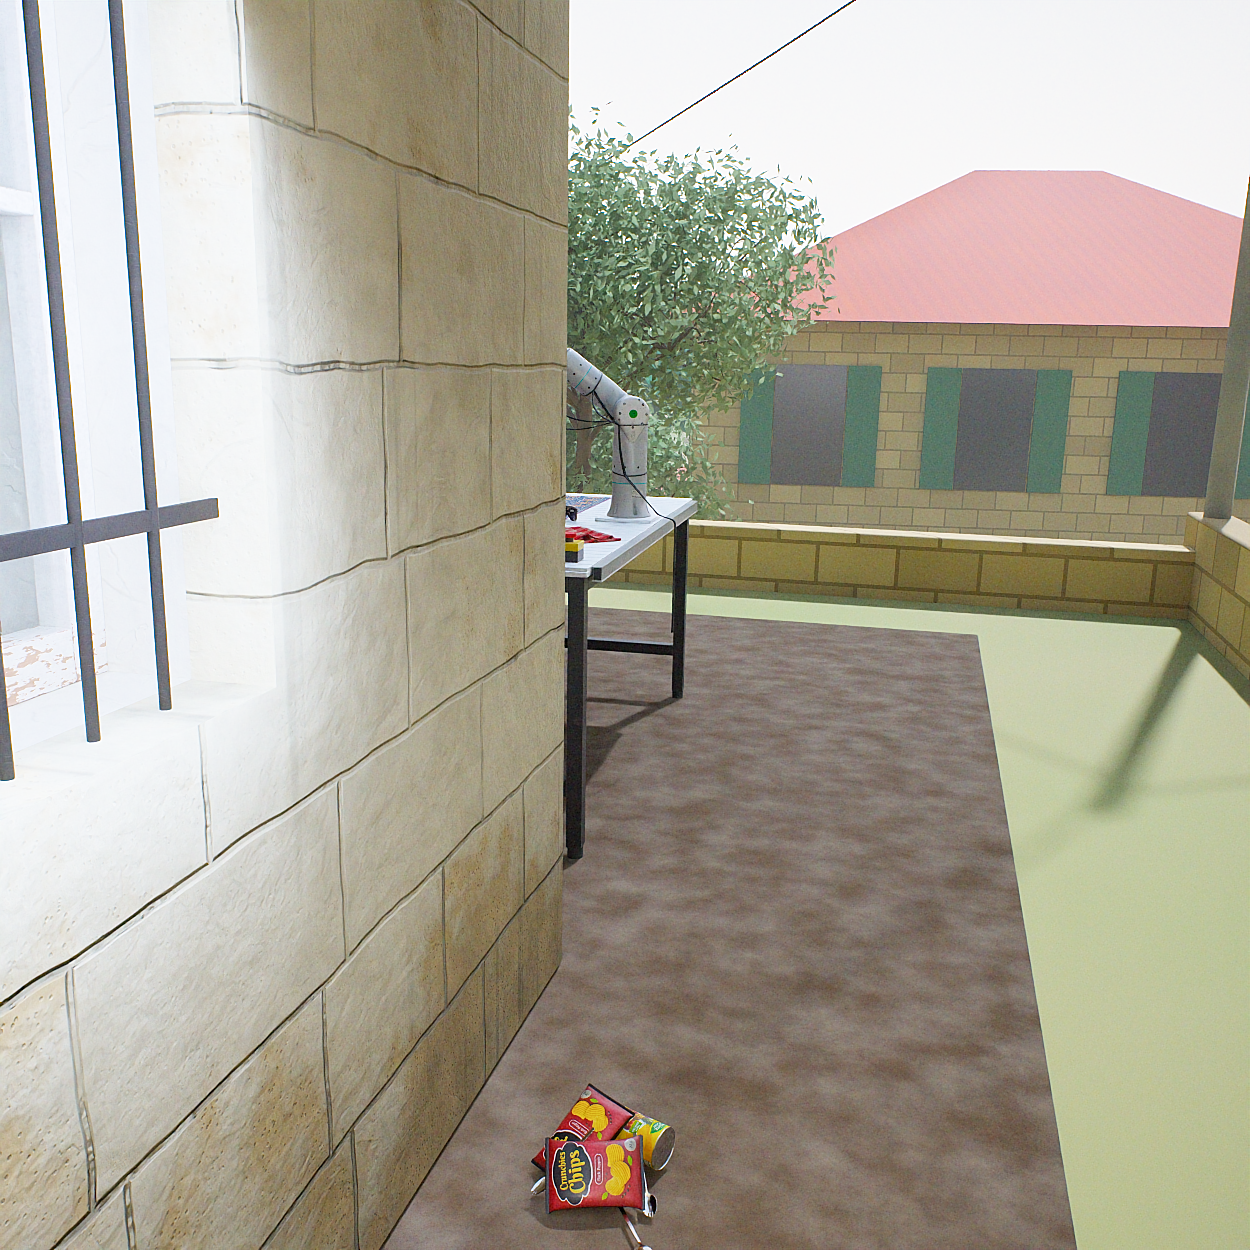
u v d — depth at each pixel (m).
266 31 1.324
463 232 1.908
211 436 1.399
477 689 2.126
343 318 1.545
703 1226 1.968
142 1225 1.266
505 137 2.056
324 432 1.519
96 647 1.480
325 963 1.632
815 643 6.144
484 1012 2.295
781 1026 2.569
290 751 1.496
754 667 5.628
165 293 1.374
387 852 1.803
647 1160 2.062
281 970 1.515
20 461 1.473
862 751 4.426
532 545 2.366
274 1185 1.539
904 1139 2.201
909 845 3.561
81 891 1.131
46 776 1.129
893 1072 2.410
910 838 3.615
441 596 1.933
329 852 1.619
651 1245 1.923
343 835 1.656
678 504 4.709
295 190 1.408
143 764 1.209
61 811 1.096
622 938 2.948
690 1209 2.007
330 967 1.648
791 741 4.527
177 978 1.295
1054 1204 2.037
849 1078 2.386
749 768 4.213
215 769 1.336
